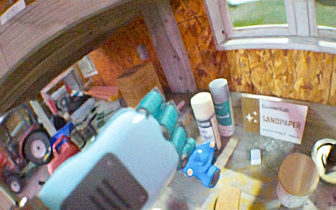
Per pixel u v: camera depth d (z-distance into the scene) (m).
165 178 0.090
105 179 0.064
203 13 0.643
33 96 1.084
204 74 0.880
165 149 0.095
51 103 1.920
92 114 1.427
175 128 0.135
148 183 0.081
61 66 0.937
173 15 0.746
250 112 0.500
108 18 0.478
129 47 1.209
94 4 0.275
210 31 0.684
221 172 0.473
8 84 0.251
